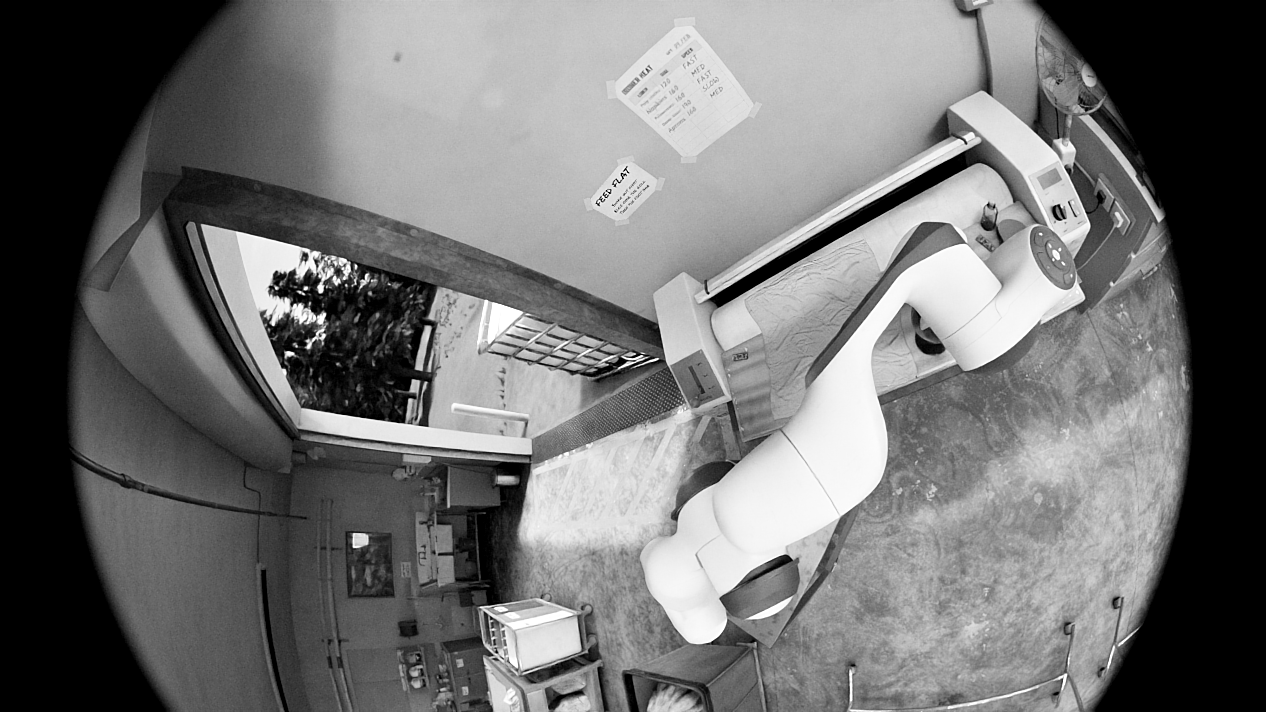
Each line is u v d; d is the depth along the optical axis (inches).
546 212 33.47
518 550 150.23
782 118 23.91
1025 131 9.60
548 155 26.72
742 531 10.54
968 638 27.47
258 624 55.47
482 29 13.95
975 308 7.62
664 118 24.29
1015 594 23.69
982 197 16.37
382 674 117.25
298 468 133.07
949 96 16.10
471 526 182.99
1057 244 4.47
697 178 31.31
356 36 10.16
